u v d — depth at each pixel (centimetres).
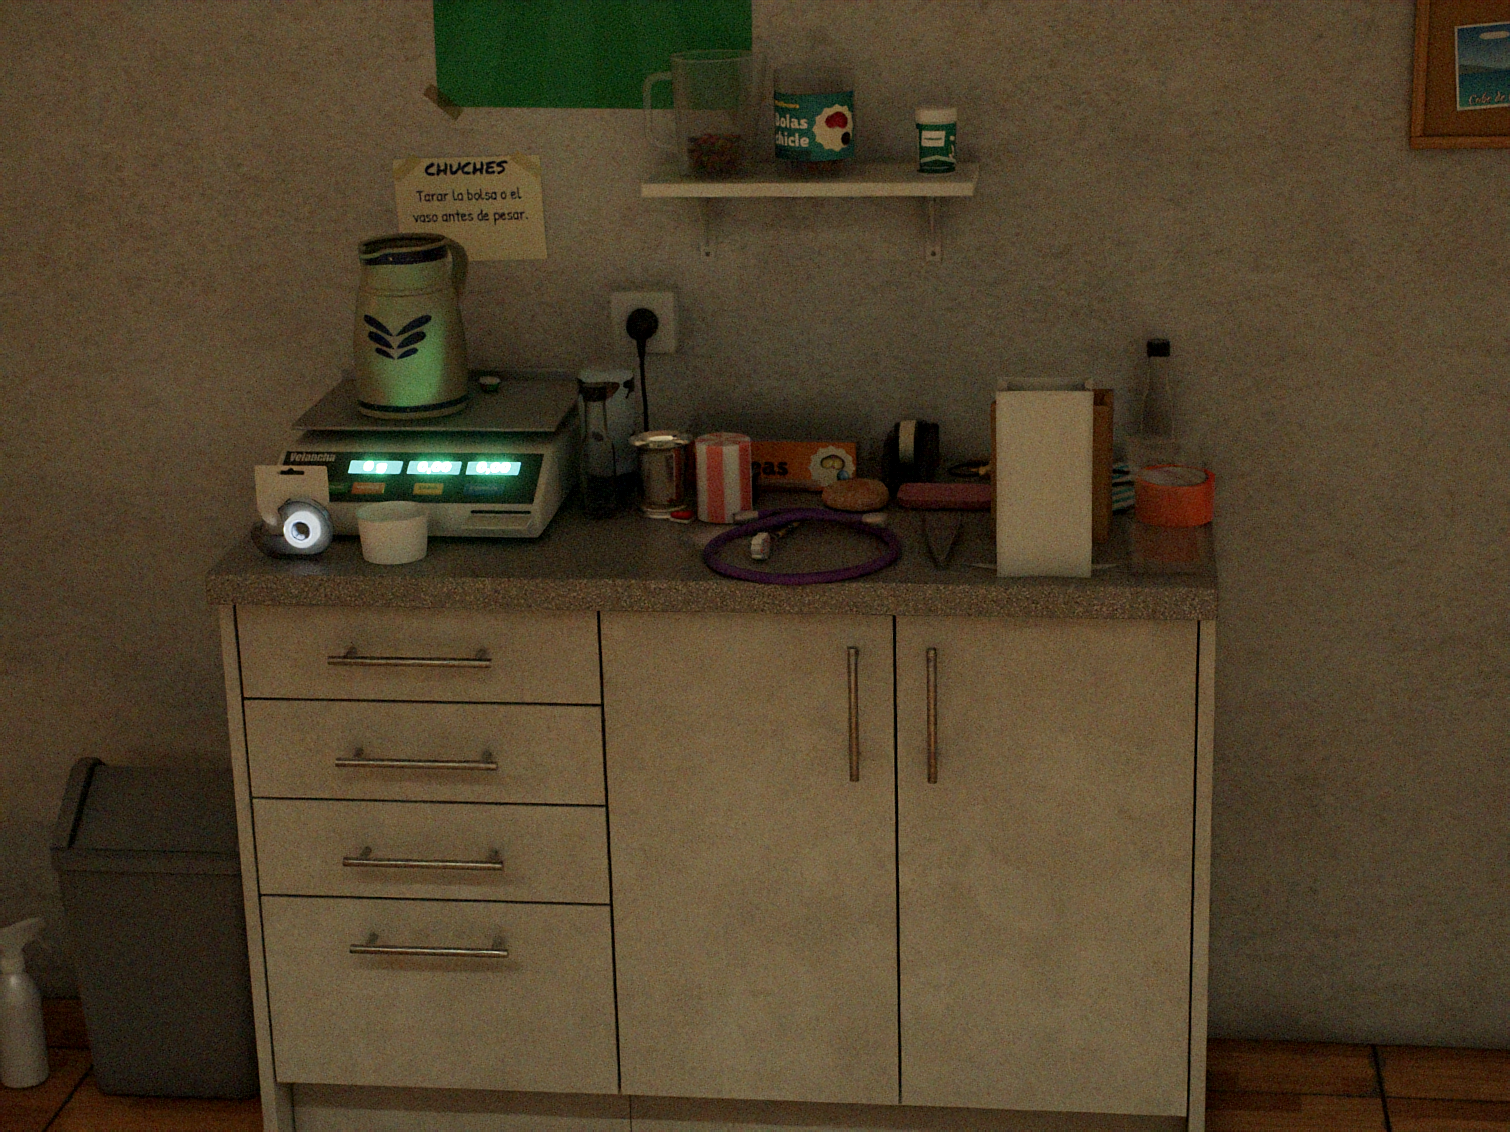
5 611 396.9
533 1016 348.5
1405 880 382.2
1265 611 373.1
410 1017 350.7
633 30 360.2
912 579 322.2
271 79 368.4
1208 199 357.5
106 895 374.1
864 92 359.0
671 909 341.5
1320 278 358.7
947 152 349.0
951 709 329.0
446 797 340.8
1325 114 352.4
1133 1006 337.6
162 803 378.4
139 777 381.5
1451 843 379.7
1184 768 327.5
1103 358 365.5
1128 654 324.1
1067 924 335.4
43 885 409.5
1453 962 384.9
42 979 414.4
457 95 365.7
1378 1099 375.3
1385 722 375.7
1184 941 334.1
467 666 330.5
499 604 327.9
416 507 338.3
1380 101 351.1
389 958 348.6
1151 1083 340.4
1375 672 373.8
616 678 333.2
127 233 377.5
